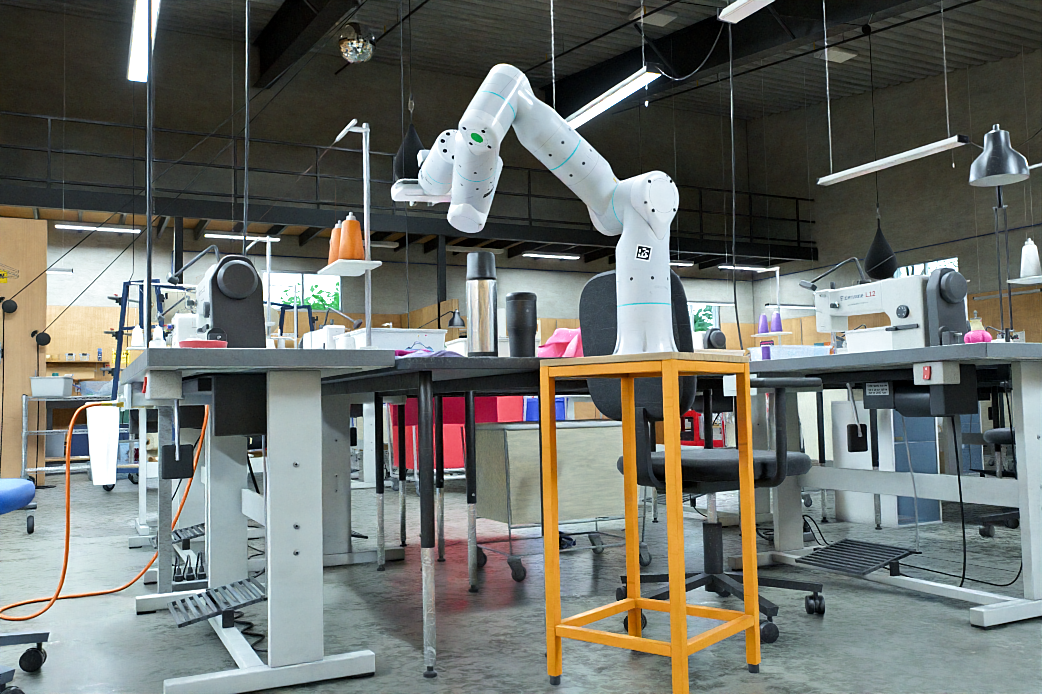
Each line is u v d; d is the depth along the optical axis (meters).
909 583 2.798
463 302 17.934
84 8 14.662
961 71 16.313
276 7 14.252
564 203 19.128
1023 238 15.225
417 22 14.714
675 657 1.798
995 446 5.164
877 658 2.140
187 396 2.722
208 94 15.994
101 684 2.075
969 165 16.154
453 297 17.845
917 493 2.946
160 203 13.524
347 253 2.094
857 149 18.471
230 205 13.980
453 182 2.207
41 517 5.554
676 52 14.900
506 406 6.627
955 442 2.762
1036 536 2.504
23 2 14.527
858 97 18.457
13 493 1.994
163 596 2.825
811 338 19.572
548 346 3.610
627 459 2.277
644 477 2.449
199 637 2.490
